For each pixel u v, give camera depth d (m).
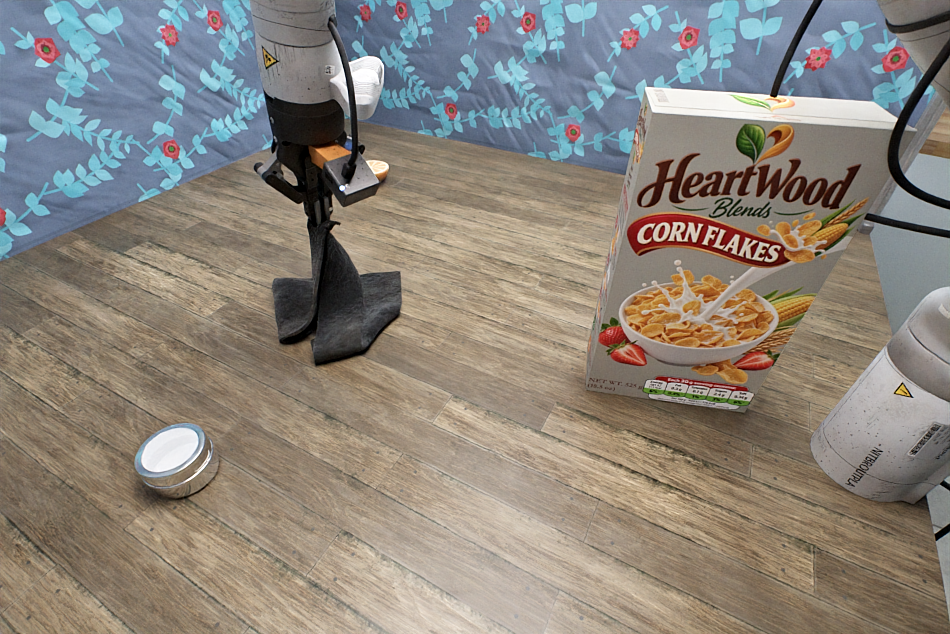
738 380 0.501
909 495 0.445
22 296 0.682
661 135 0.354
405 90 1.163
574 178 1.012
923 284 1.392
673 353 0.493
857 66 0.747
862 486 0.448
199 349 0.601
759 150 0.348
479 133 1.137
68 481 0.458
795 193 0.364
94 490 0.451
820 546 0.419
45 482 0.457
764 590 0.390
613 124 0.978
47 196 0.780
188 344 0.608
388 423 0.517
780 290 0.422
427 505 0.445
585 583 0.393
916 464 0.409
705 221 0.392
